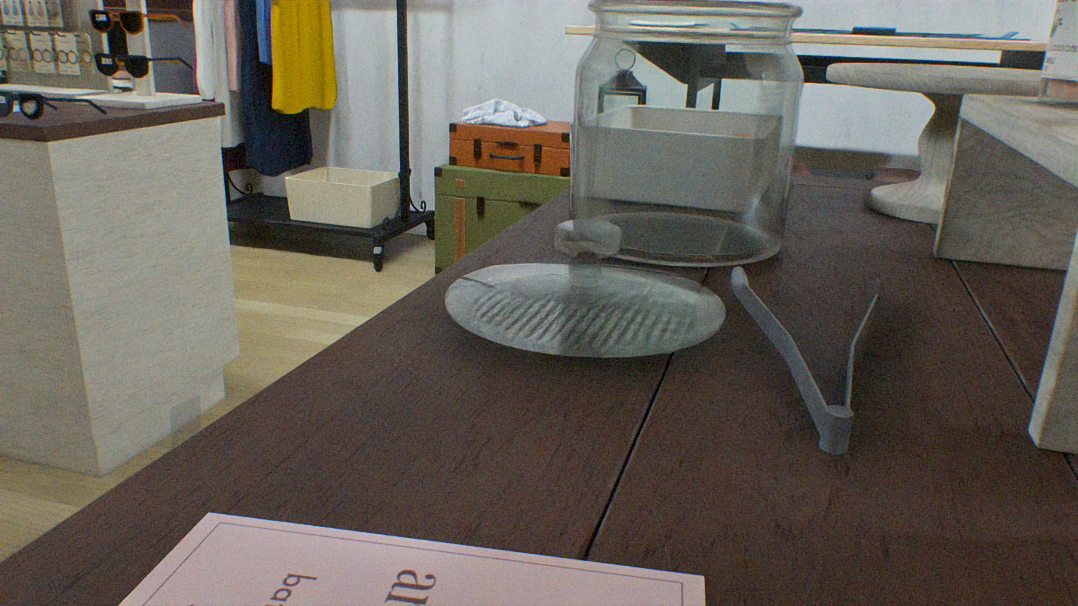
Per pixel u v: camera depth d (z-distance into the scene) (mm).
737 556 292
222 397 2056
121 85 3362
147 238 1743
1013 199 654
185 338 1896
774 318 480
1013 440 382
